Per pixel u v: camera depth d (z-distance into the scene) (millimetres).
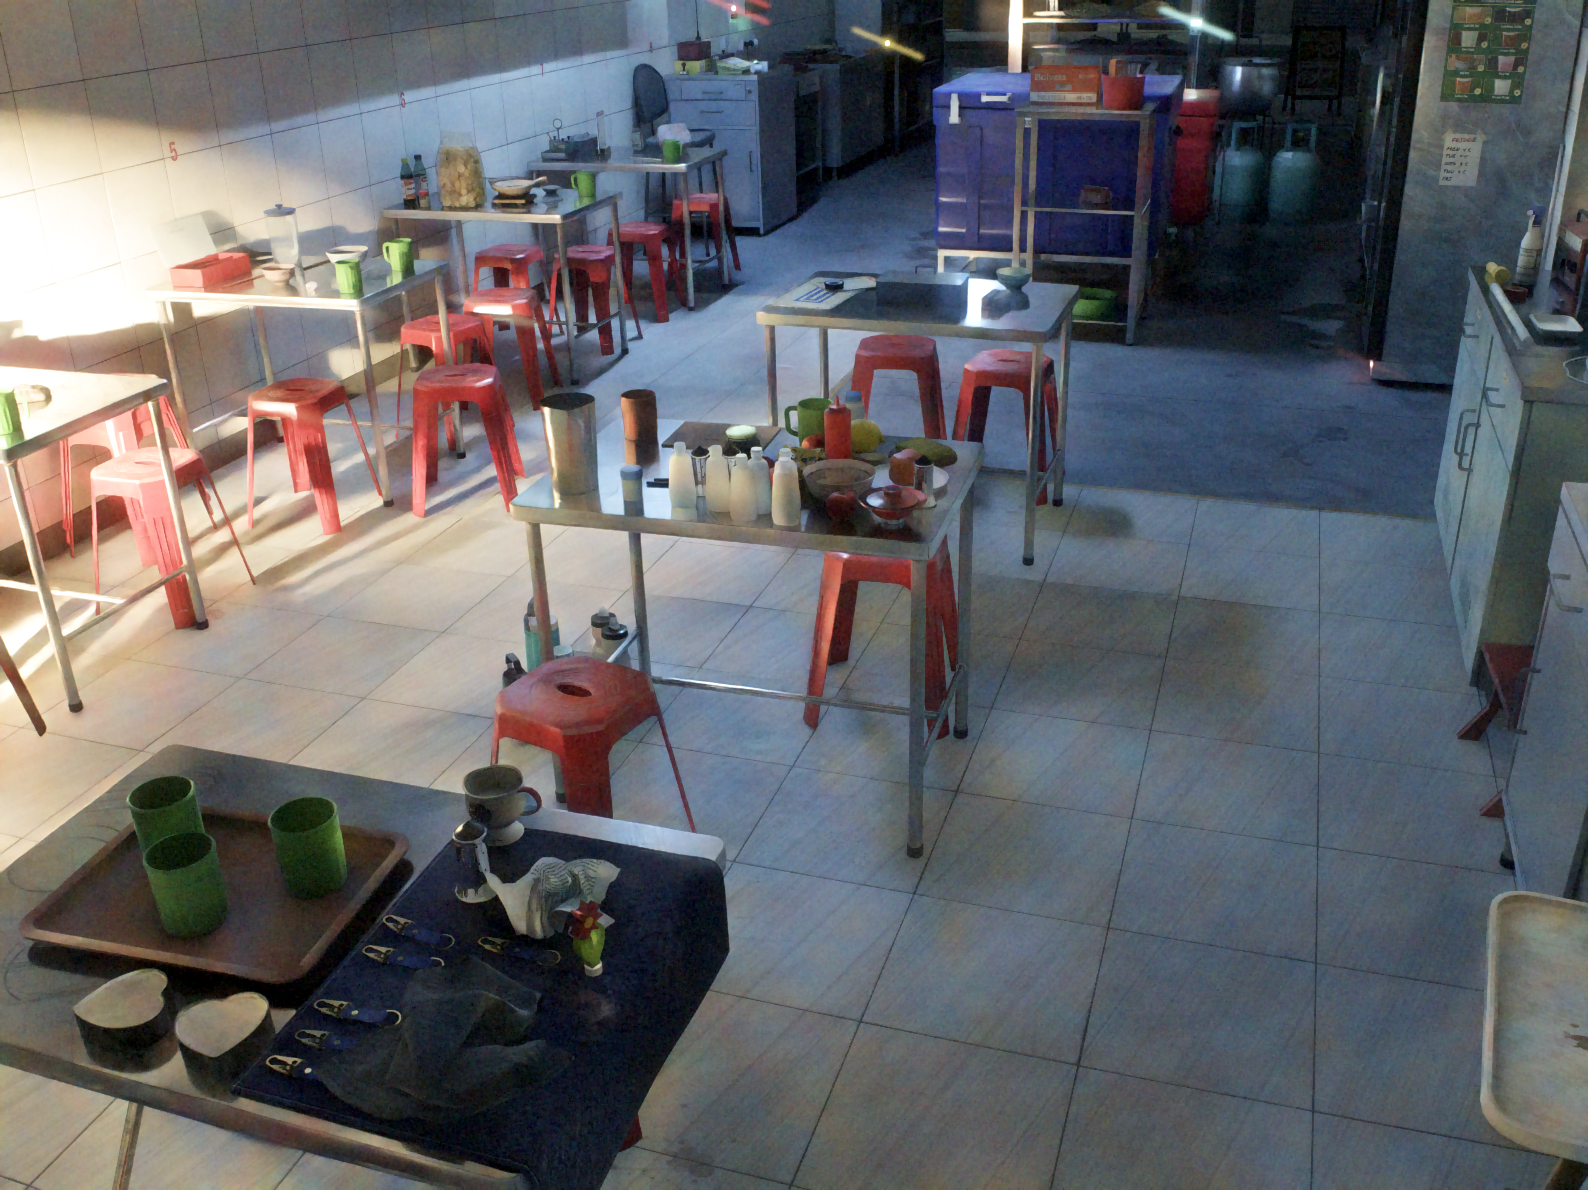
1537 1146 1368
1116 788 3296
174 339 5138
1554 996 1560
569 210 6036
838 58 10644
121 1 4691
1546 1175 2233
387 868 1785
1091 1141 2342
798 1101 2443
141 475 4078
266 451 5617
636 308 7529
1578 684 2436
